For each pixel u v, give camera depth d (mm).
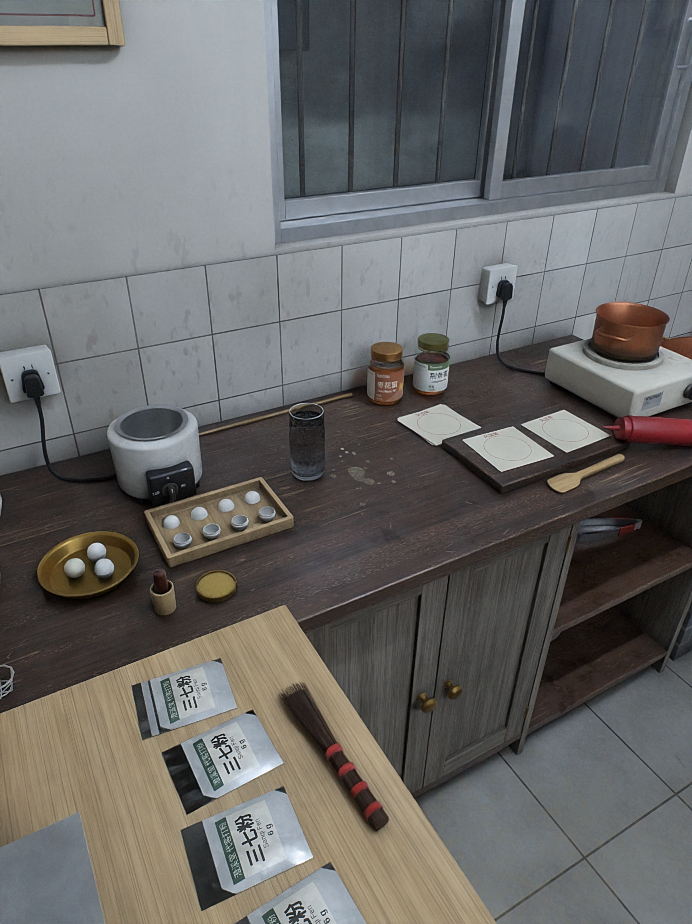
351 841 661
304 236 1401
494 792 1591
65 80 1040
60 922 553
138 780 713
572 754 1676
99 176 1127
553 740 1709
